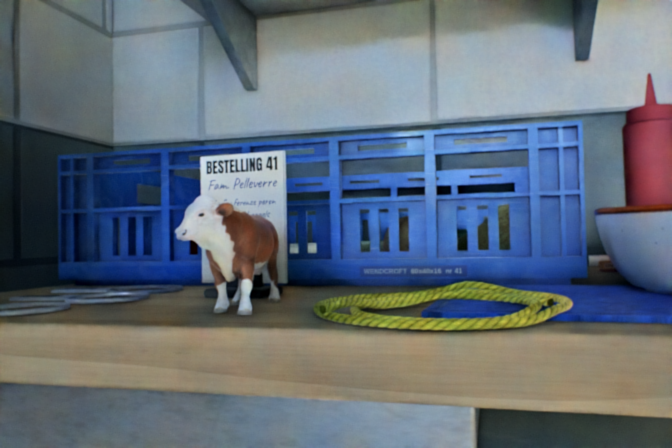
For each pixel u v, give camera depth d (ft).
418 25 3.394
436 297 1.401
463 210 3.166
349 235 2.060
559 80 3.186
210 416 1.233
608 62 3.125
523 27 3.242
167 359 1.167
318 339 1.088
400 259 1.980
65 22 3.491
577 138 1.864
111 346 1.201
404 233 2.027
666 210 1.291
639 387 0.946
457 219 3.173
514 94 3.244
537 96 3.213
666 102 3.049
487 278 1.905
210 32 3.737
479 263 1.913
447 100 3.337
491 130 1.915
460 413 1.101
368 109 3.457
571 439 3.120
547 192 1.864
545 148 1.891
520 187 3.094
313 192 3.530
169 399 1.258
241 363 1.126
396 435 1.131
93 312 1.430
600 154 3.123
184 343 1.158
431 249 1.954
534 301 1.188
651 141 1.837
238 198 1.774
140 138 3.846
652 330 0.997
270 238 1.444
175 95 3.788
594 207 3.124
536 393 0.986
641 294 1.429
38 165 3.254
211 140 3.721
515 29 3.252
